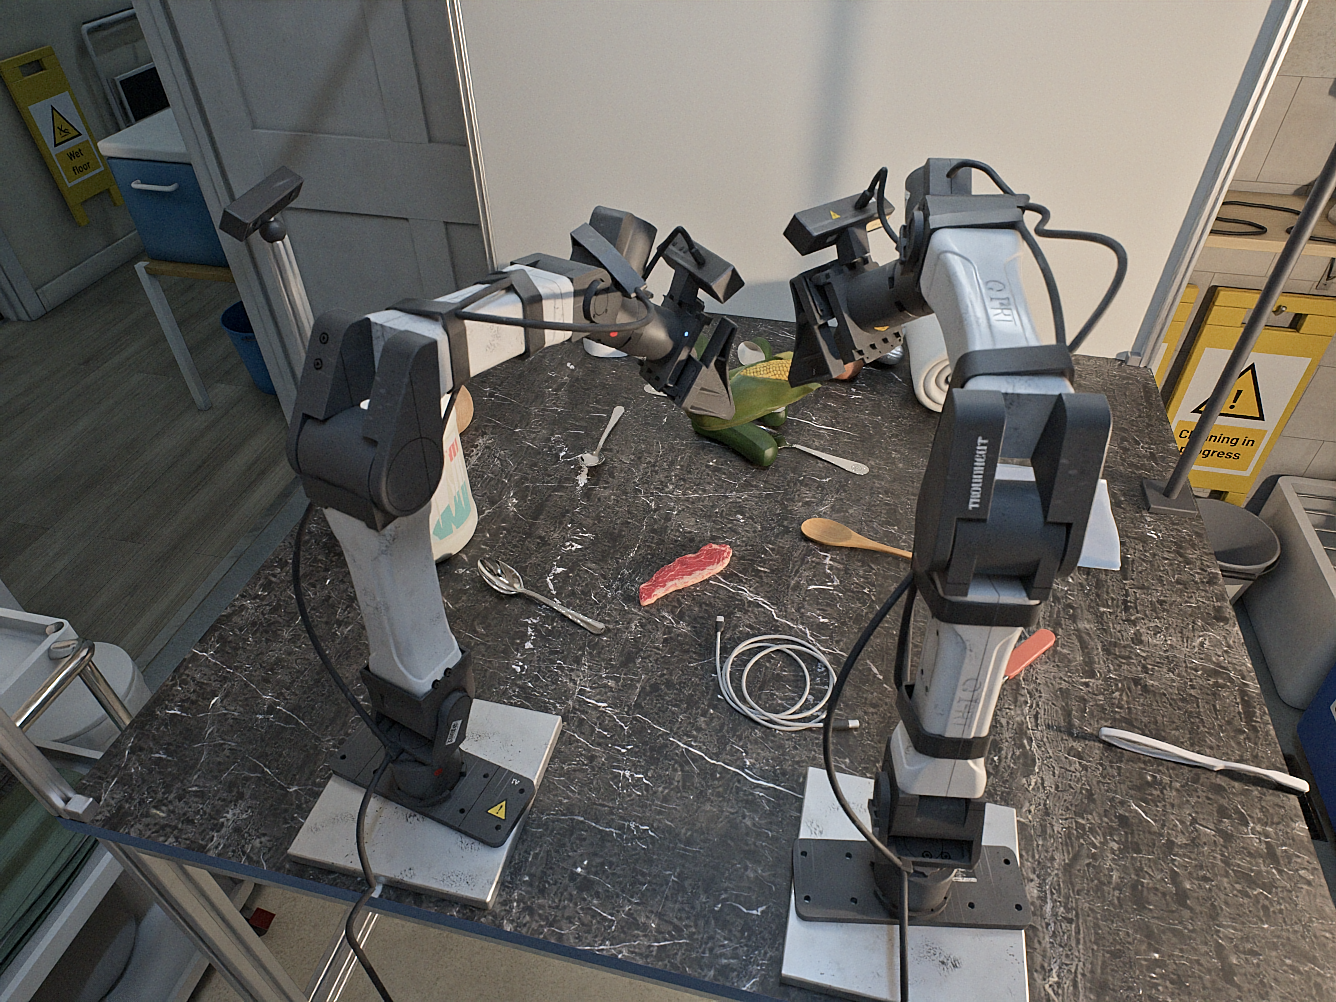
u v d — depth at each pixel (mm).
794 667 958
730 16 1245
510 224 1544
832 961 708
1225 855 794
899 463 1233
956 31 1192
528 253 1574
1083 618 1012
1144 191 1268
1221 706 918
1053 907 759
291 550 1101
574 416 1322
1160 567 1075
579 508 1161
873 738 889
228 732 896
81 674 1115
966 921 722
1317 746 1759
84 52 3396
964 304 575
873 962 707
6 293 3260
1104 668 956
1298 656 1934
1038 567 534
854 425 1303
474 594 1043
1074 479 508
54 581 2282
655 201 1453
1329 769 1710
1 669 1058
